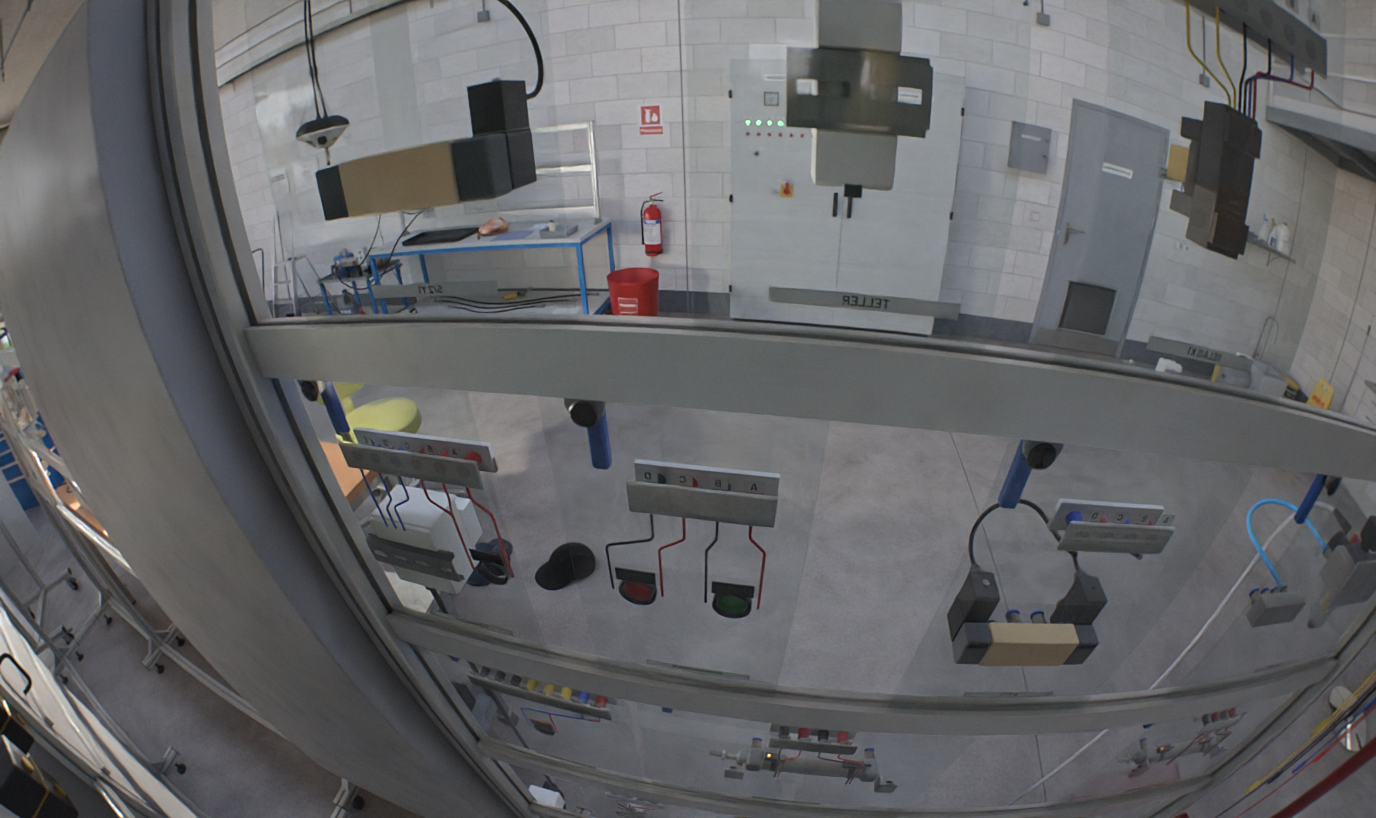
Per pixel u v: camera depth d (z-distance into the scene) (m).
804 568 2.120
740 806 0.599
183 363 0.289
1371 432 0.142
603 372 0.265
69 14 2.849
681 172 3.841
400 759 0.660
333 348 0.297
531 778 1.417
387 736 0.591
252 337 0.311
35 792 0.126
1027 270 3.582
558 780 1.415
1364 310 1.758
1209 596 1.636
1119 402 0.206
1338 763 0.616
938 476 2.558
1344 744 0.652
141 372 0.278
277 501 0.393
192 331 0.293
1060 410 0.218
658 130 3.683
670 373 0.257
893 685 1.631
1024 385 0.216
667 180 3.900
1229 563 1.753
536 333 0.260
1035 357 0.220
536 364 0.271
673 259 4.265
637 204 4.060
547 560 2.213
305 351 0.305
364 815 1.247
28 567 1.493
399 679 0.568
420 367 0.290
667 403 0.267
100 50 0.141
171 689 1.480
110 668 1.466
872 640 1.798
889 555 2.142
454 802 0.758
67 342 0.302
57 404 0.397
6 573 1.706
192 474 0.332
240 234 0.290
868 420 0.247
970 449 2.735
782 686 0.426
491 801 0.794
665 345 0.249
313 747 0.931
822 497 2.481
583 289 3.739
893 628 1.832
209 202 0.256
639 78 3.477
